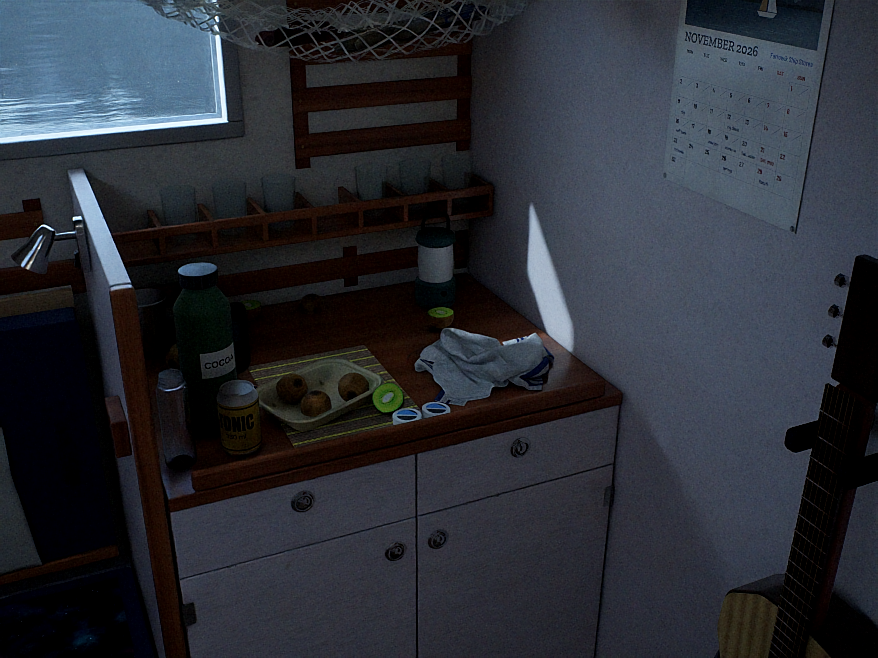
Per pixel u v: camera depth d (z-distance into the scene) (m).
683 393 1.599
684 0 1.424
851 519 1.297
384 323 2.028
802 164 1.266
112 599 1.943
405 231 2.192
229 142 1.940
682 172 1.498
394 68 2.026
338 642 1.710
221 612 1.574
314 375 1.761
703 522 1.609
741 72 1.341
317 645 1.692
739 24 1.328
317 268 2.126
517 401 1.661
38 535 1.958
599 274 1.773
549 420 1.708
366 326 2.013
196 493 1.460
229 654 1.616
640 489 1.771
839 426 1.131
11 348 1.787
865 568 1.288
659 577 1.762
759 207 1.355
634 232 1.648
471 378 1.801
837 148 1.210
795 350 1.341
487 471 1.700
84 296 1.938
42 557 1.978
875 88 1.141
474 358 1.811
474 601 1.816
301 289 2.138
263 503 1.525
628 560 1.853
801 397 1.346
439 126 2.116
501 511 1.753
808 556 1.217
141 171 1.888
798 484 1.381
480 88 2.082
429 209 2.111
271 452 1.566
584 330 1.857
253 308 2.007
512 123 1.978
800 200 1.281
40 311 1.862
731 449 1.508
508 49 1.939
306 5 1.889
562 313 1.924
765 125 1.316
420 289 2.088
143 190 1.904
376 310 2.089
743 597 1.362
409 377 1.807
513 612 1.874
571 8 1.706
